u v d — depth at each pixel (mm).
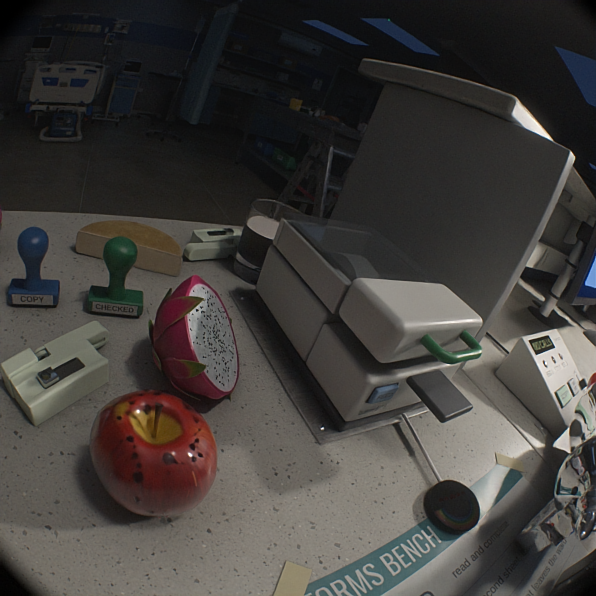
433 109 482
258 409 302
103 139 3637
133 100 5083
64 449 192
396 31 4191
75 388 224
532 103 4275
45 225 405
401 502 260
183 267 449
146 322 339
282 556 193
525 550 215
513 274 395
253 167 4505
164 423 185
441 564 211
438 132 478
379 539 224
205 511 204
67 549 135
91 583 125
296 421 305
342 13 4235
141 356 299
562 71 2499
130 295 334
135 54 4951
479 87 394
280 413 307
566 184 584
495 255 414
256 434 278
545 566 212
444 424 365
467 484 295
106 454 153
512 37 2489
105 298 315
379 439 318
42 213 426
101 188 2409
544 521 205
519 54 2808
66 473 179
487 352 557
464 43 3433
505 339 635
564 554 225
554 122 4458
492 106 383
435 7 2731
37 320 273
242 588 164
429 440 336
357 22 4472
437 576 200
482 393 444
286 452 272
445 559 216
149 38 4882
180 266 419
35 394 194
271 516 218
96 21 4131
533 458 354
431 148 491
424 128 499
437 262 489
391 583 190
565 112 3648
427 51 4564
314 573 187
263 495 231
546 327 822
